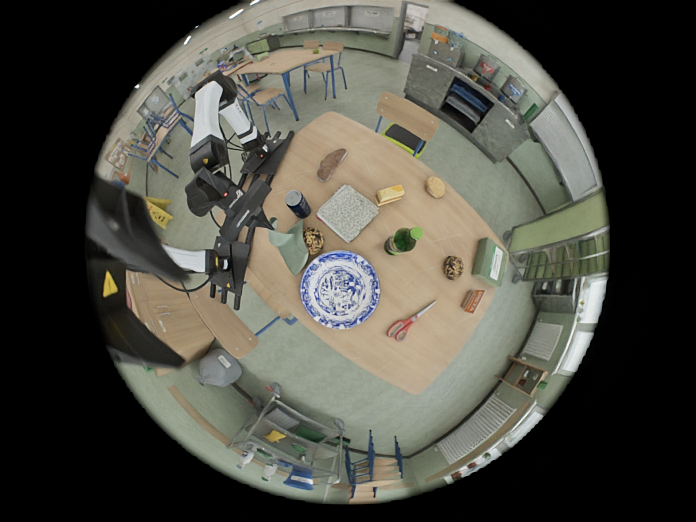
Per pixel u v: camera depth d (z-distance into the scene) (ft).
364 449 2.779
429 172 1.980
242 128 1.233
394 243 1.326
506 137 3.305
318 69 4.079
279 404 2.737
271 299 2.646
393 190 1.729
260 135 1.524
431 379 1.486
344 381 3.641
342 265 1.743
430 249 1.796
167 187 4.960
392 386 3.571
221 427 1.253
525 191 4.763
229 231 0.756
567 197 2.254
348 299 1.686
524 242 3.011
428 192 1.899
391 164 1.995
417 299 1.699
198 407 1.323
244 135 1.336
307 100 5.495
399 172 1.973
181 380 1.659
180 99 7.069
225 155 0.791
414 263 1.771
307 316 1.677
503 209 4.542
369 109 5.304
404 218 1.862
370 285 1.676
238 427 1.700
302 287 1.662
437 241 1.812
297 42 7.685
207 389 2.257
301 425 2.587
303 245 1.670
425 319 1.654
